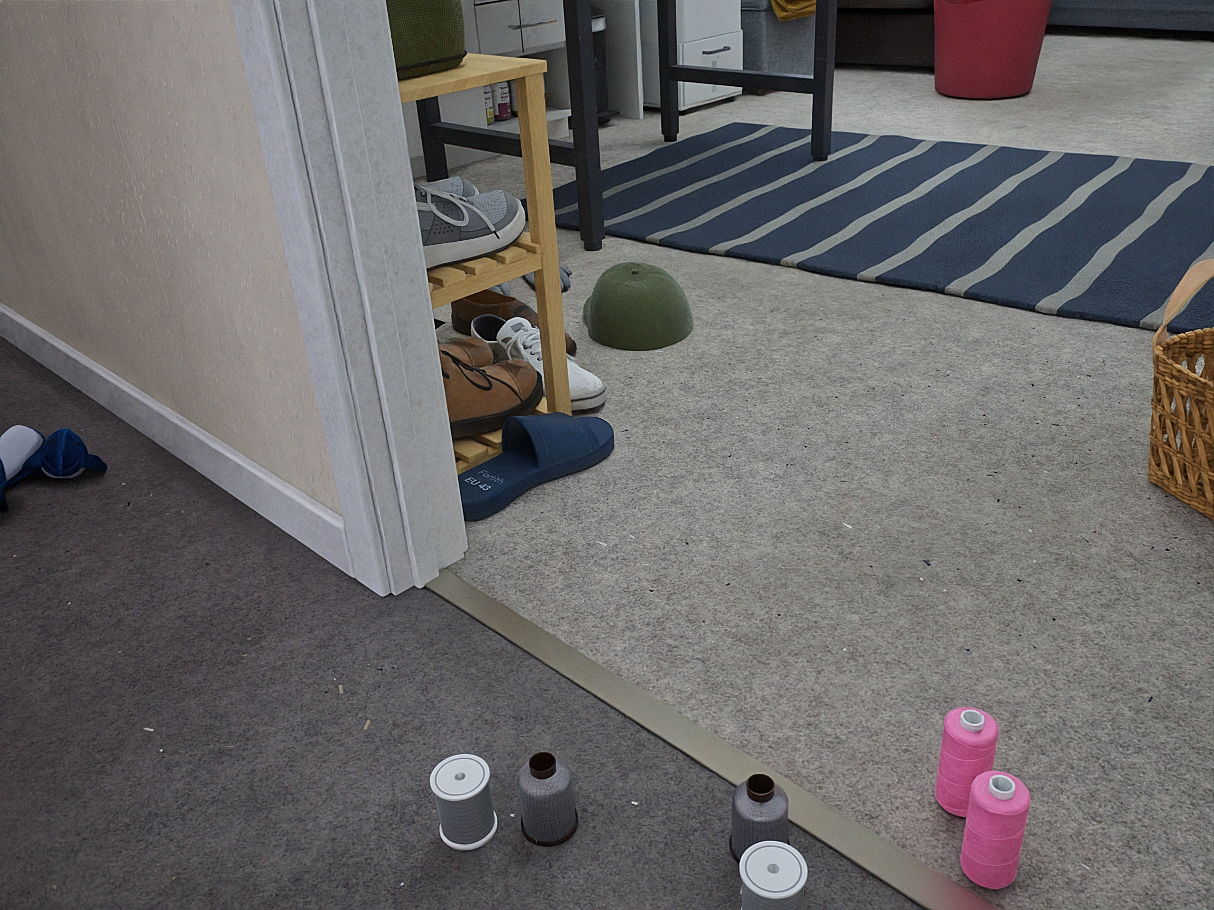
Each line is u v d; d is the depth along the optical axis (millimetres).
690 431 1514
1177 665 1024
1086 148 2785
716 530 1283
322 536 1253
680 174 2776
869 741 961
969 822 797
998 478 1349
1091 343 1696
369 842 894
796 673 1048
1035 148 2818
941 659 1053
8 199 1691
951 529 1254
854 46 3975
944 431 1468
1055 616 1101
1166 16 4134
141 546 1331
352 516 1170
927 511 1292
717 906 818
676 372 1696
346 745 997
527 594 1191
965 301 1888
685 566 1221
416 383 1130
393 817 916
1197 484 1304
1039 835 858
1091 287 1890
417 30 1214
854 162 2768
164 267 1322
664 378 1678
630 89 3443
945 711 988
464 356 1580
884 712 992
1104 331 1735
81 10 1197
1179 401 1217
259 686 1080
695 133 3233
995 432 1456
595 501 1360
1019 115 3178
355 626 1159
